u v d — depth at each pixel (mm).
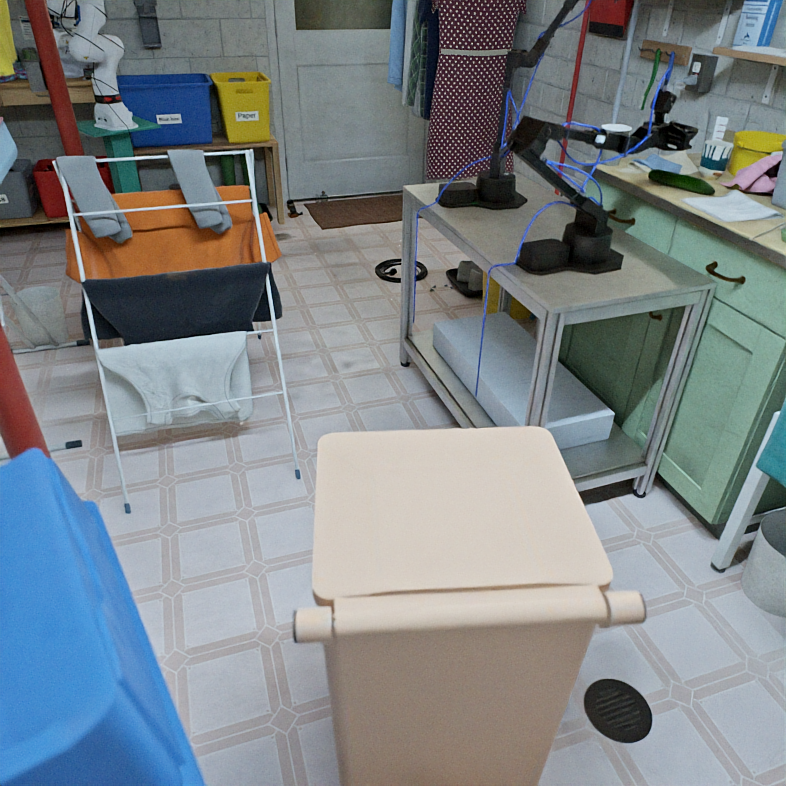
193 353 1924
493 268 1715
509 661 976
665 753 1361
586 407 1987
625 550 1833
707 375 1722
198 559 1780
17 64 3477
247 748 1355
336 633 840
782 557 1556
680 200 1708
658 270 1660
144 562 1768
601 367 2186
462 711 1052
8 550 723
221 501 1972
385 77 4198
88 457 2135
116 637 638
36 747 537
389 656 944
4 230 3887
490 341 2326
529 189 2244
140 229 1996
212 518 1911
